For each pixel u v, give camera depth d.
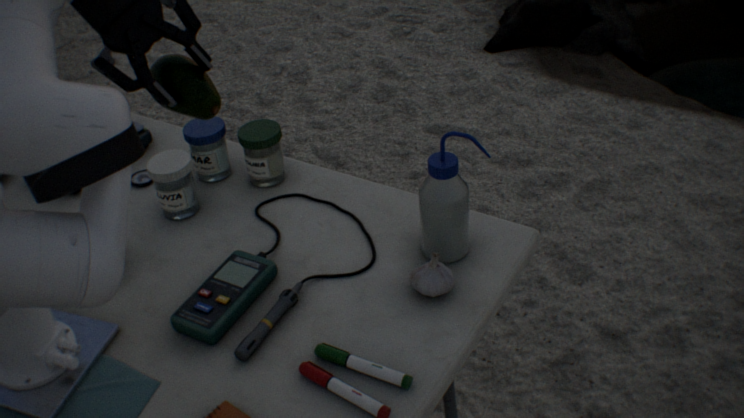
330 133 2.842
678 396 1.748
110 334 1.030
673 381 1.787
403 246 1.151
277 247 1.172
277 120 2.952
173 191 1.210
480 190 2.483
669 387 1.773
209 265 1.150
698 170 2.478
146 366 0.991
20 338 0.923
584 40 3.267
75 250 0.608
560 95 2.945
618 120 2.767
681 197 2.368
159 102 0.885
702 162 2.513
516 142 2.697
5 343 0.920
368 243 1.163
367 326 1.023
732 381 1.764
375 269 1.114
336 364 0.972
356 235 1.181
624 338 1.916
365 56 3.347
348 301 1.065
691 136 2.647
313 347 0.999
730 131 2.655
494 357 1.907
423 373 0.949
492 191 2.473
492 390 1.823
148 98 3.199
